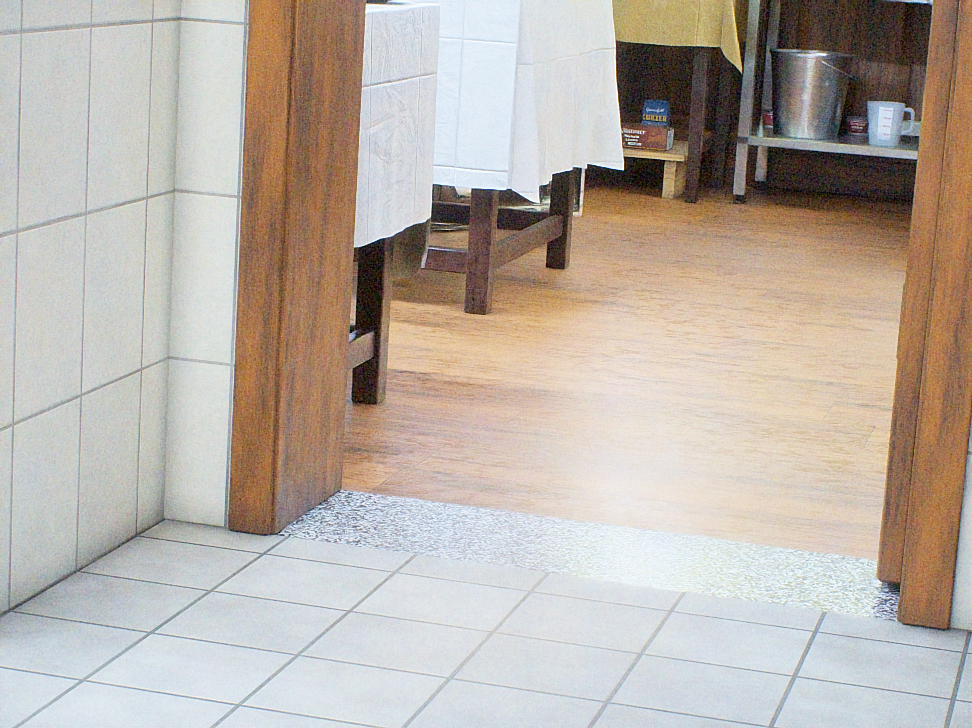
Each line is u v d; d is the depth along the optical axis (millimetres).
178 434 3436
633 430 4255
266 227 3325
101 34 3069
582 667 2913
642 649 2999
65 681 2746
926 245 3224
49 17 2915
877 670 2973
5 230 2864
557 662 2926
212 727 2627
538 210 6765
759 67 8136
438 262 5359
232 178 3341
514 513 3626
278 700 2727
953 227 3059
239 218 3349
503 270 6005
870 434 4345
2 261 2866
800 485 3920
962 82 3023
